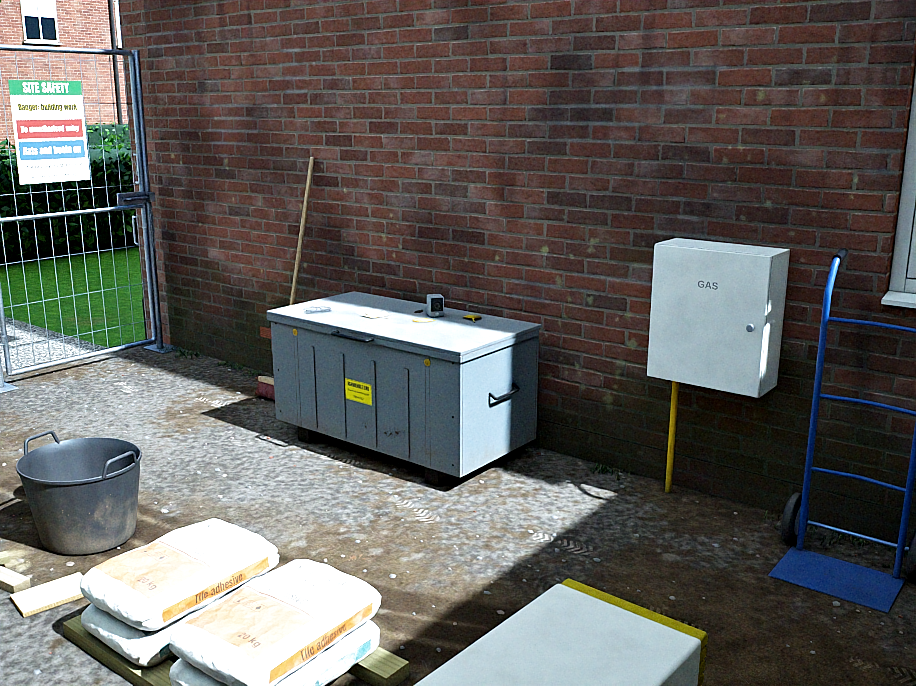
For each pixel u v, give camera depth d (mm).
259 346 5608
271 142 5157
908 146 3145
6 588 3052
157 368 5689
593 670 2127
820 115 3265
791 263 3444
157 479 3996
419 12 4312
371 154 4692
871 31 3100
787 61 3299
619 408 4062
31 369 5412
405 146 4535
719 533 3504
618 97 3753
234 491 3876
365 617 2565
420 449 3919
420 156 4486
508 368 3970
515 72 4044
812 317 3434
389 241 4739
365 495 3843
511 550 3369
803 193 3360
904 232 3211
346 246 4945
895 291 3273
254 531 3511
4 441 4436
